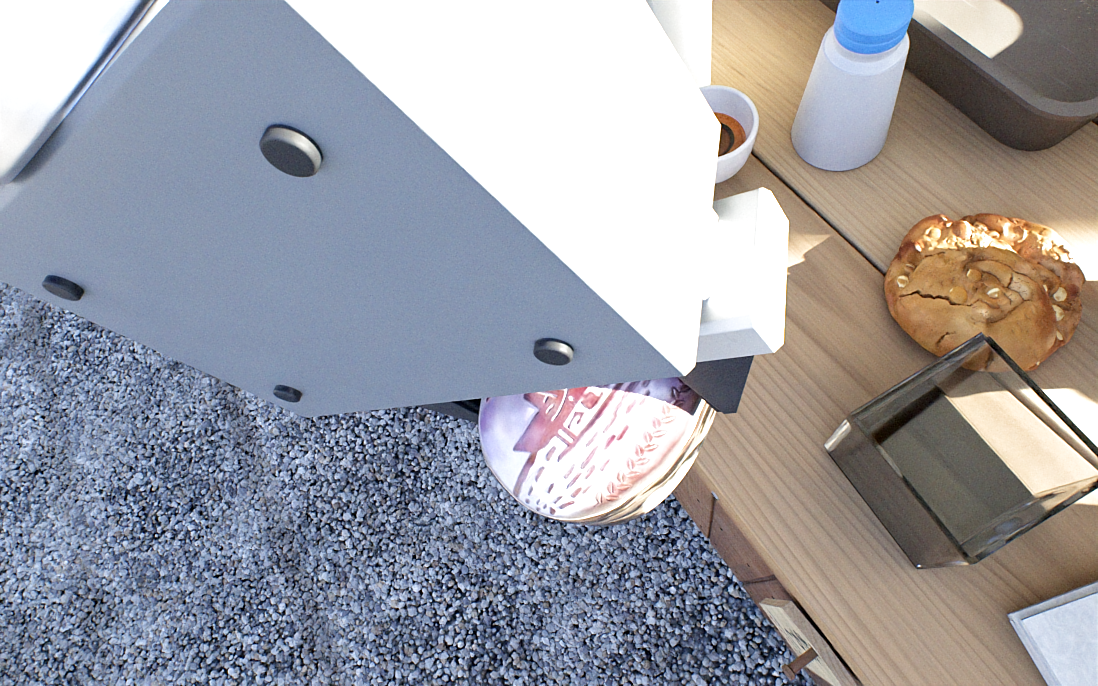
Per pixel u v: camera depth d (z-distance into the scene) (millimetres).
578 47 81
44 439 1597
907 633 336
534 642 1184
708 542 1190
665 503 1221
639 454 147
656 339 89
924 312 367
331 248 83
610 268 80
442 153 62
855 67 364
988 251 367
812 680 1070
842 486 368
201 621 1343
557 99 76
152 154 72
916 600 340
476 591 1235
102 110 67
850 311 401
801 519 366
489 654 1196
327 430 1431
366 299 94
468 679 1200
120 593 1406
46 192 85
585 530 1244
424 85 59
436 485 1346
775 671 1081
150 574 1405
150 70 60
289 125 63
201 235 87
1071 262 367
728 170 419
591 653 1156
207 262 94
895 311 382
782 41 483
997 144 418
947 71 413
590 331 89
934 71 423
